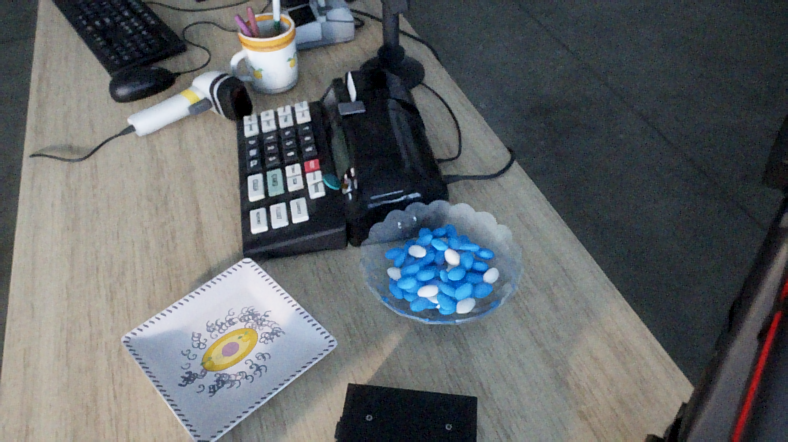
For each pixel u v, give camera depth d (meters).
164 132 1.028
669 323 1.866
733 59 2.853
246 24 1.021
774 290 0.389
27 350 0.737
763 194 2.233
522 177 0.917
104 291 0.796
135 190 0.930
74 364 0.721
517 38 3.057
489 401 0.669
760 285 0.393
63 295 0.794
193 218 0.883
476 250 0.743
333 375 0.698
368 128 0.869
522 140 2.501
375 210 0.791
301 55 1.182
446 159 0.929
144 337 0.720
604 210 2.208
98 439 0.656
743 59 2.850
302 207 0.830
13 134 2.662
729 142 2.442
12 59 3.104
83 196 0.925
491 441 0.638
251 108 1.027
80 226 0.881
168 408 0.678
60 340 0.746
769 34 2.993
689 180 2.299
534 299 0.761
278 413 0.668
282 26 1.088
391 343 0.725
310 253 0.828
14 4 3.532
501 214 0.865
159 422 0.666
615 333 0.723
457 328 0.736
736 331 0.412
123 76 1.083
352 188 0.812
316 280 0.795
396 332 0.735
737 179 2.293
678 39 2.993
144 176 0.952
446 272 0.720
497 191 0.898
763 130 2.486
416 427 0.612
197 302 0.752
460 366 0.700
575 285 0.774
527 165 2.393
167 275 0.811
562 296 0.763
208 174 0.949
